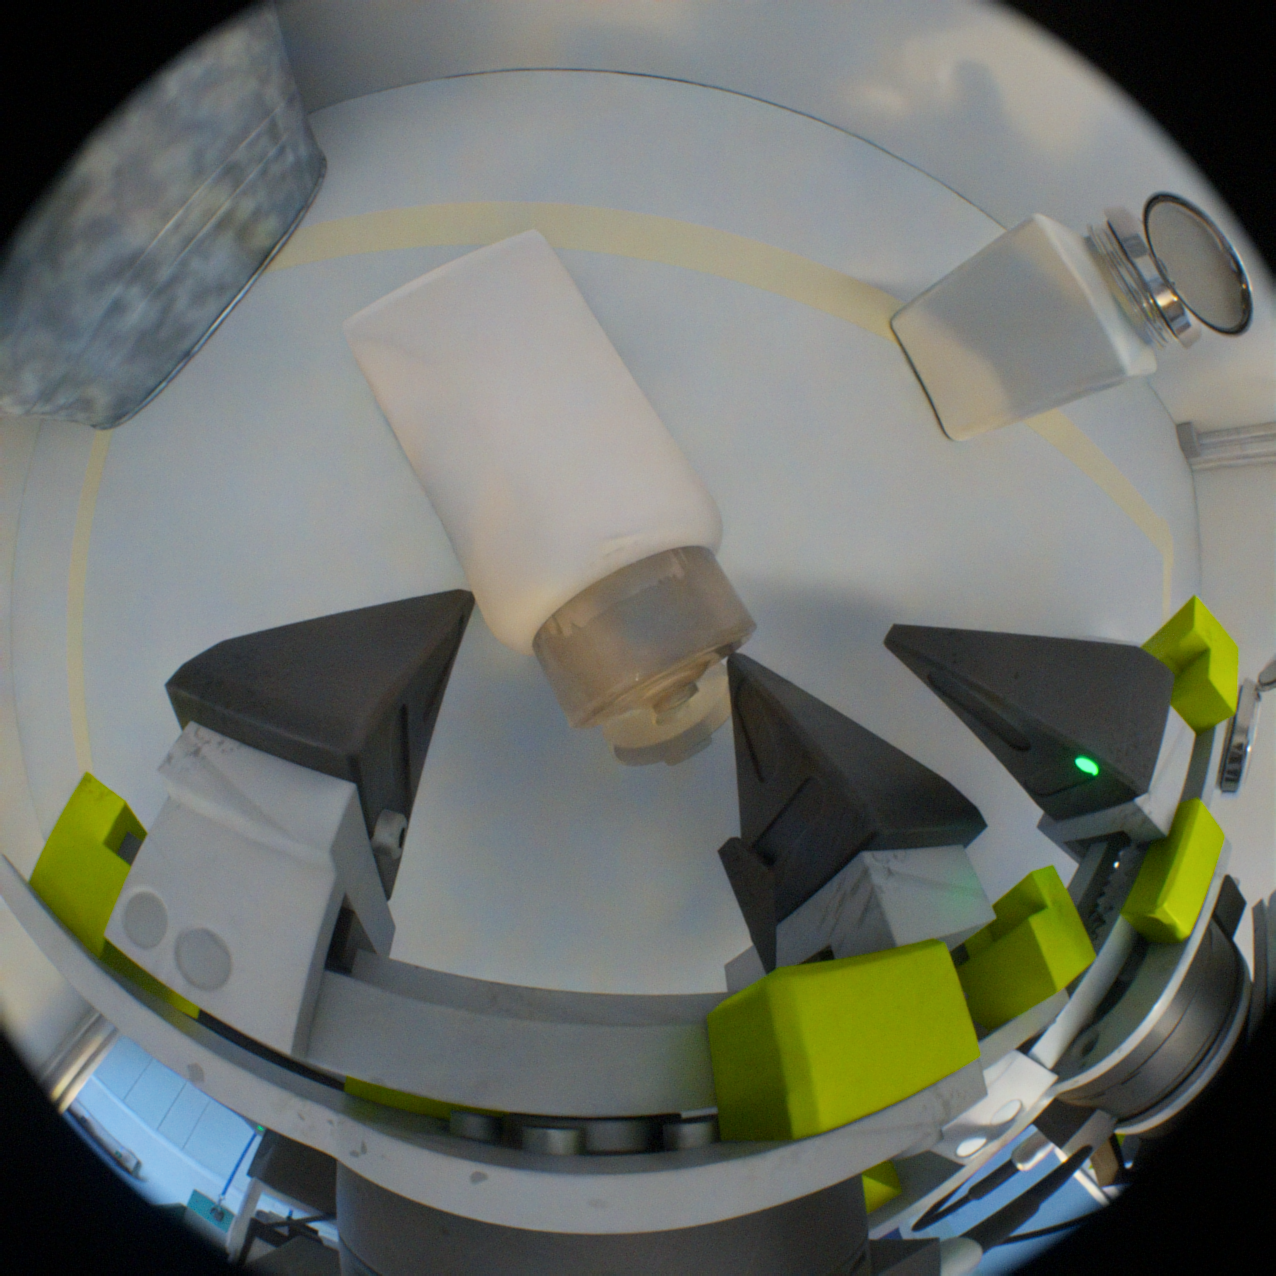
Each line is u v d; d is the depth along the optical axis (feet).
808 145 0.402
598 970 0.472
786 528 0.448
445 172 0.364
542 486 0.220
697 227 0.408
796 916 0.182
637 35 0.243
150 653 0.382
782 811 0.224
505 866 0.450
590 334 0.284
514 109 0.354
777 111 0.388
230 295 0.327
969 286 0.283
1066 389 0.247
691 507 0.235
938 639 0.235
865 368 0.442
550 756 0.444
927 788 0.190
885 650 0.470
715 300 0.420
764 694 0.274
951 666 0.222
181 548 0.379
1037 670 0.190
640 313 0.415
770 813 0.232
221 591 0.393
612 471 0.222
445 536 0.418
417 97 0.320
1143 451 0.525
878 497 0.456
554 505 0.217
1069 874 0.577
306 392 0.385
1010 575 0.485
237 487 0.385
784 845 0.214
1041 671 0.188
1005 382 0.319
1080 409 0.488
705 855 0.469
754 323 0.427
